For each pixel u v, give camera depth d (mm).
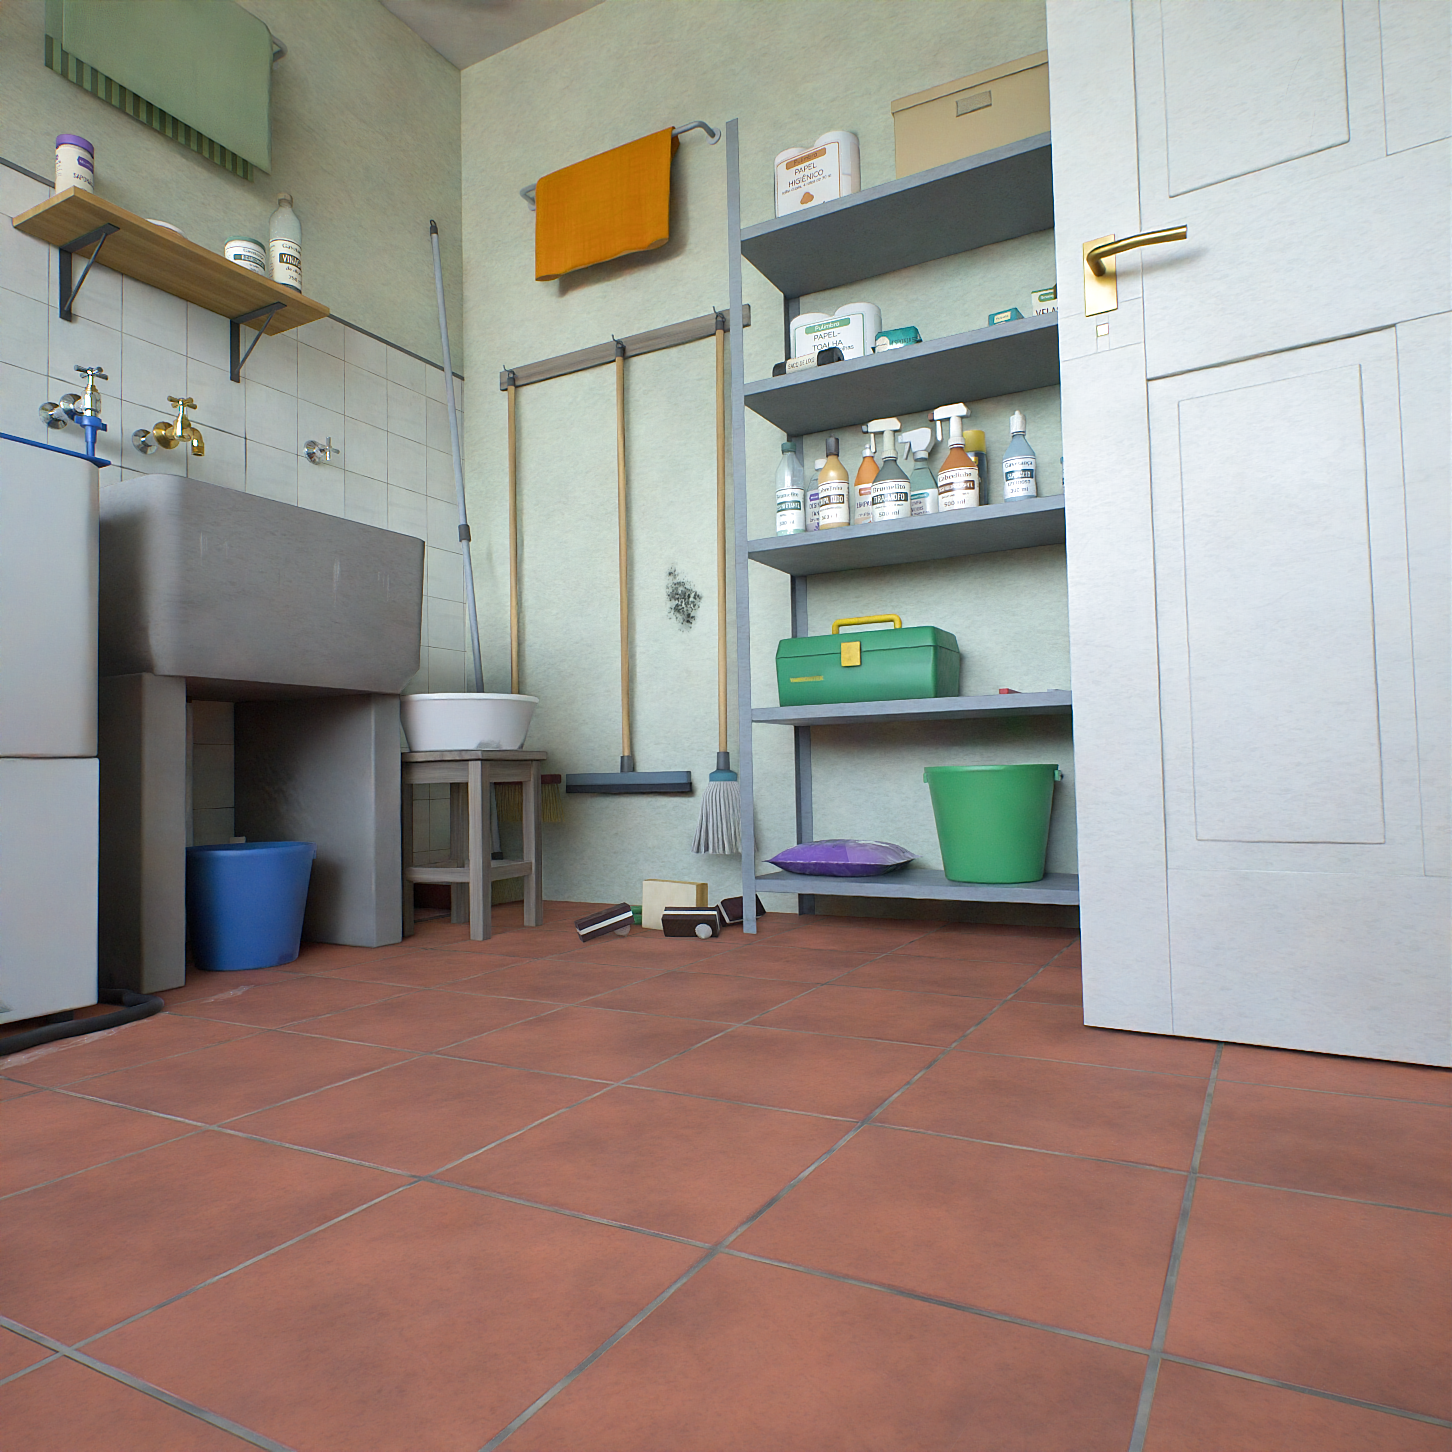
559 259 2849
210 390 2382
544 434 2976
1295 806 1216
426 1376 594
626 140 2862
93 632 1556
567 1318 655
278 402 2545
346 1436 541
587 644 2878
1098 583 1347
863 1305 663
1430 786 1138
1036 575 2273
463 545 2924
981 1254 729
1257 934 1231
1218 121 1283
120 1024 1480
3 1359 621
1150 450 1324
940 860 2361
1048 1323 637
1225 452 1269
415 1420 553
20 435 2014
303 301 2359
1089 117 1369
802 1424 543
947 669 2182
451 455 3079
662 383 2779
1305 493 1219
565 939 2201
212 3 2306
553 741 2927
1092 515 1354
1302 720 1214
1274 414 1239
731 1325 642
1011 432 2051
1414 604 1151
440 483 3033
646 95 2833
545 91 3013
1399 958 1150
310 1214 821
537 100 3027
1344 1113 1006
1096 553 1349
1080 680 1357
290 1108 1092
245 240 2265
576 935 2254
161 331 2281
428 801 2938
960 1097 1081
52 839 1494
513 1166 914
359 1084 1173
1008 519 2014
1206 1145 929
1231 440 1266
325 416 2671
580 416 2913
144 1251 762
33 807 1473
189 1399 577
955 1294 674
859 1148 940
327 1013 1527
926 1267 712
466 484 3121
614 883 2809
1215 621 1271
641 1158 927
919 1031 1359
